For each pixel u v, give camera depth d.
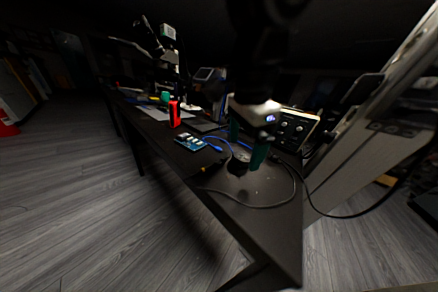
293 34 2.657
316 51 3.252
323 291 0.563
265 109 0.141
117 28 4.287
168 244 0.626
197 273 0.547
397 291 0.260
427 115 0.158
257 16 0.100
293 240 0.155
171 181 1.024
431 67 0.146
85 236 0.599
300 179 0.285
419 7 1.543
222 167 0.276
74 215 0.674
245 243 0.169
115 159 1.160
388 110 0.178
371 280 0.632
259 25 0.108
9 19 2.910
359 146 0.232
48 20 3.292
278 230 0.164
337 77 4.219
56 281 0.463
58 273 0.481
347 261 0.694
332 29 2.261
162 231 0.675
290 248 0.146
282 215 0.186
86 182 0.878
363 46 2.571
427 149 0.128
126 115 0.576
